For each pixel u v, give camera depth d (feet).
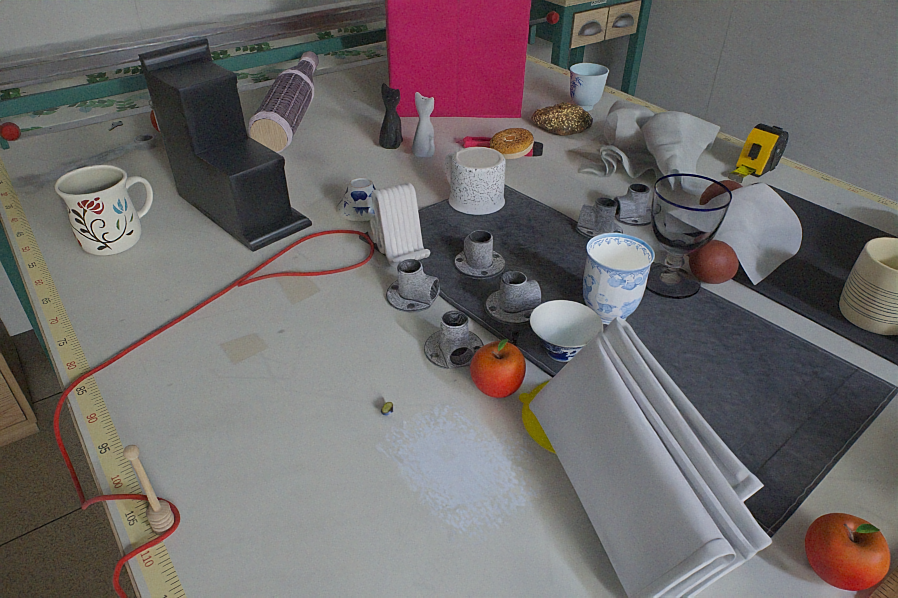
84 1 5.387
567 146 4.138
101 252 3.090
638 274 2.542
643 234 3.329
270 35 5.113
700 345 2.645
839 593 1.849
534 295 2.763
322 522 2.016
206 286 2.958
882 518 2.041
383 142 4.051
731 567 1.671
